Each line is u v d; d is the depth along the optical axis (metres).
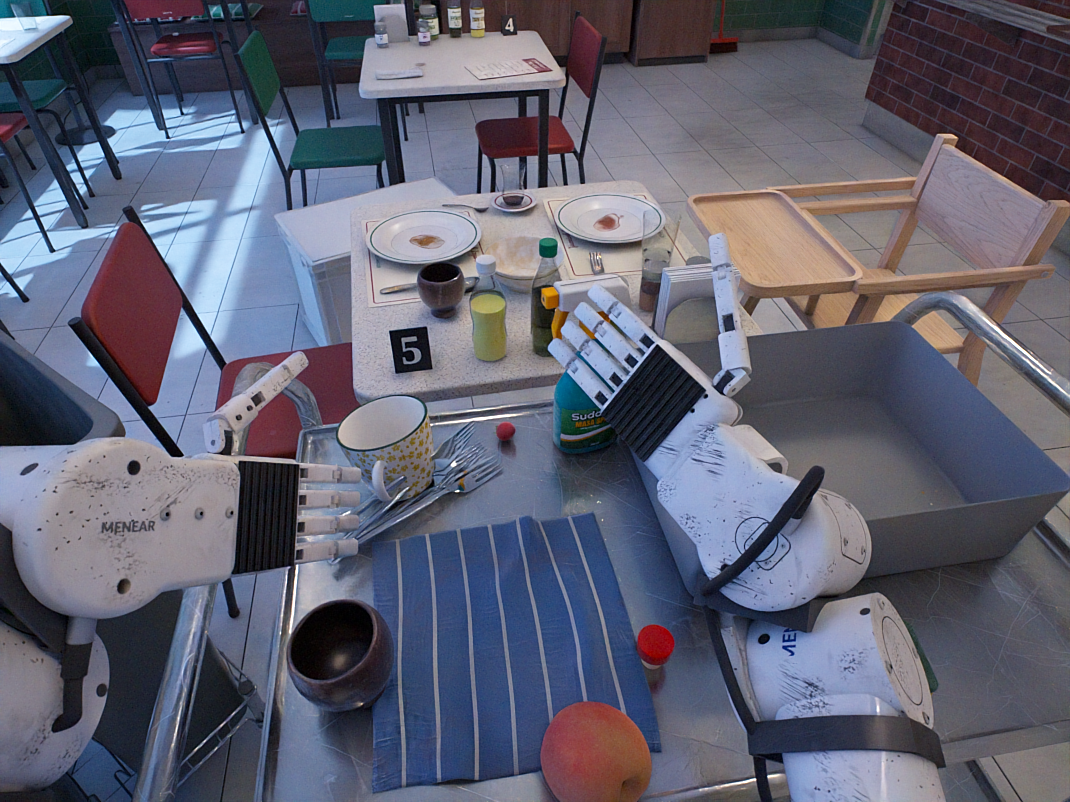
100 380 2.257
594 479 0.772
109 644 0.935
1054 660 0.602
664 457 0.494
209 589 0.534
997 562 0.681
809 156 3.634
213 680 1.161
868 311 1.291
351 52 3.622
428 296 1.142
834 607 0.396
